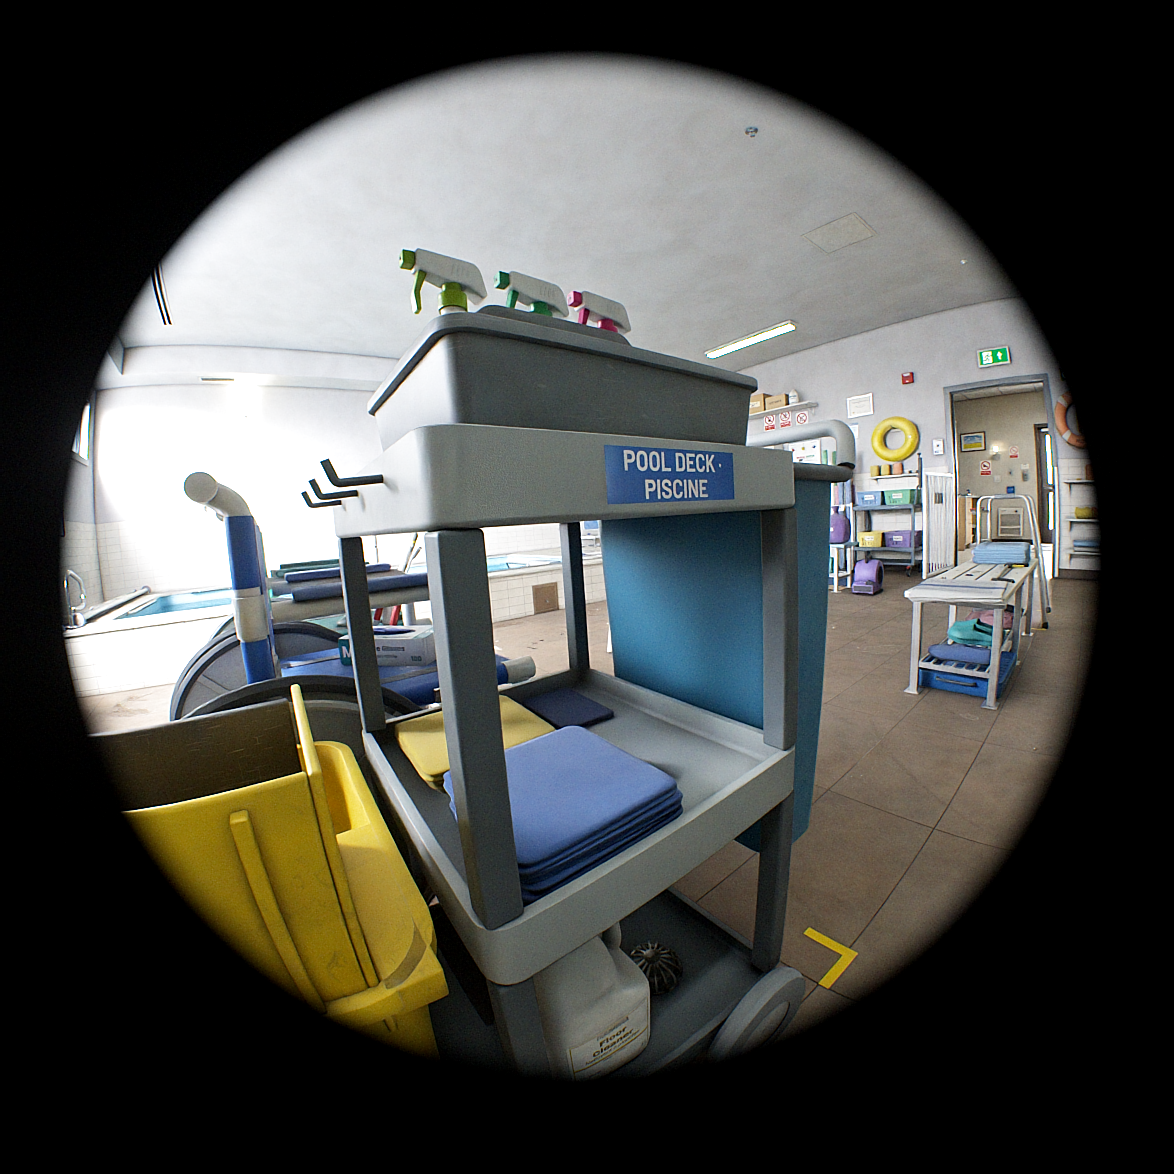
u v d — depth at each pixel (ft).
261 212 7.876
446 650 0.925
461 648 0.927
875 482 17.525
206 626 8.744
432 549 0.923
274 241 9.025
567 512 1.052
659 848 1.300
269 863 0.755
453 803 1.580
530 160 7.751
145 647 8.042
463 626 0.928
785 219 9.825
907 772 4.153
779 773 1.688
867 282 12.825
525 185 8.475
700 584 2.214
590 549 21.244
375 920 1.075
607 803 1.384
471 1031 1.719
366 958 0.859
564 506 1.046
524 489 0.982
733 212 9.620
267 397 15.986
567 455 1.045
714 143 7.389
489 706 0.970
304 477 16.968
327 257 10.112
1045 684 5.470
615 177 8.390
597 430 1.250
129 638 7.851
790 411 20.105
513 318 1.493
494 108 6.331
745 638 2.047
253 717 1.222
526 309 14.299
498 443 0.941
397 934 1.031
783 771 1.706
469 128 6.748
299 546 16.981
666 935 2.255
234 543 2.235
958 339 14.246
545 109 6.467
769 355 19.857
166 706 7.052
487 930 1.003
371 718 2.141
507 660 3.429
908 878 2.828
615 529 2.673
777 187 8.642
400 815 1.602
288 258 9.825
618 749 1.729
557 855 1.193
